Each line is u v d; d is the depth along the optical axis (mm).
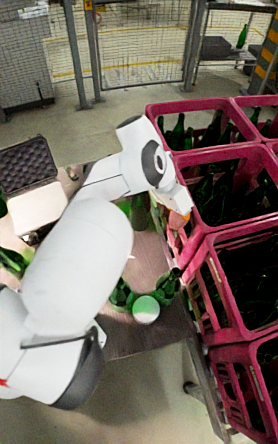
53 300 235
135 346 868
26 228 946
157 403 1296
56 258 254
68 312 240
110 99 2565
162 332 891
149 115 913
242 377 795
